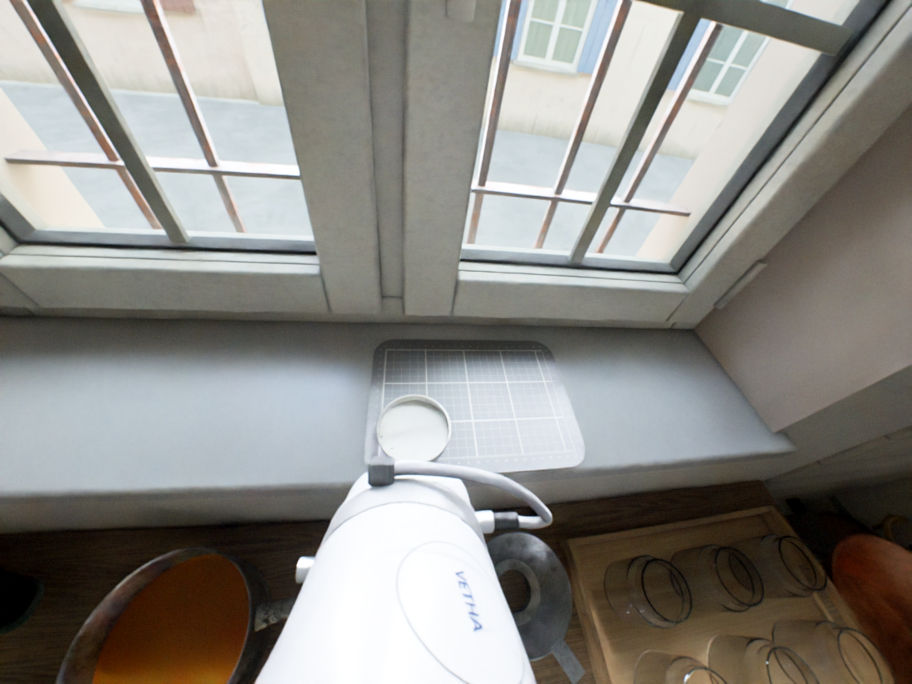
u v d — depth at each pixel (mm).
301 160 244
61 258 296
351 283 342
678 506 574
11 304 314
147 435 289
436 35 195
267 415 320
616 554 501
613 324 477
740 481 633
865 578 728
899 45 218
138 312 368
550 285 375
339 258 317
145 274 305
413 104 223
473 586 91
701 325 497
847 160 283
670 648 425
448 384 373
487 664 70
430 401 348
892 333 285
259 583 394
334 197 269
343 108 220
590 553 497
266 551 449
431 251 322
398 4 197
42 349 331
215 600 375
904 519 901
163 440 288
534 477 321
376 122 248
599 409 380
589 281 388
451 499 138
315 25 185
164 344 358
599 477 453
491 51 204
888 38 224
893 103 246
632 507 563
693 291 406
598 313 420
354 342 400
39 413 286
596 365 428
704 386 428
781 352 381
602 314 423
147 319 379
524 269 386
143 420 297
